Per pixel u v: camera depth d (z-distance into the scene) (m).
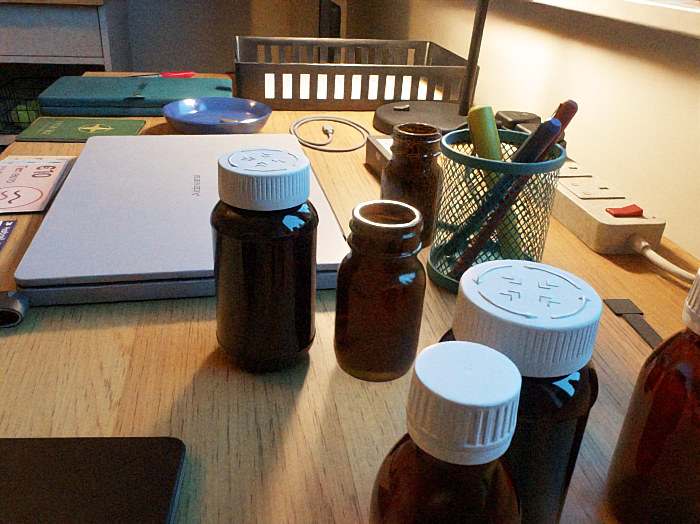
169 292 0.407
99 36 1.701
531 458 0.204
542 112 0.818
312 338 0.356
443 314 0.410
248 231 0.305
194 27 2.113
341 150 0.715
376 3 1.721
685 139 0.561
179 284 0.406
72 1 1.626
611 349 0.383
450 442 0.159
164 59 2.143
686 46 0.555
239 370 0.347
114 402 0.319
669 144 0.581
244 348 0.336
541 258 0.449
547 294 0.205
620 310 0.422
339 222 0.537
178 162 0.593
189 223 0.469
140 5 2.055
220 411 0.317
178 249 0.429
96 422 0.305
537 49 0.826
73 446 0.278
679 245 0.573
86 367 0.343
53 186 0.573
